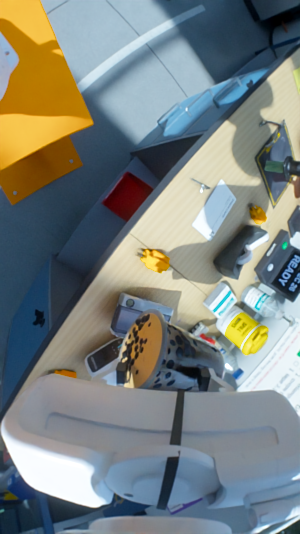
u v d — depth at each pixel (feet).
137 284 1.292
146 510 1.502
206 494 0.216
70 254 3.178
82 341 1.259
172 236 1.270
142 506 1.134
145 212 1.105
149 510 1.487
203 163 1.146
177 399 0.373
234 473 0.199
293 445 0.230
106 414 0.321
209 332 2.081
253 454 0.229
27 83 0.664
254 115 1.165
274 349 1.854
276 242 1.935
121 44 2.301
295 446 0.227
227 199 1.368
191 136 1.676
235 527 0.947
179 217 1.234
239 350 2.128
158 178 3.355
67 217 3.359
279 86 1.147
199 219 1.314
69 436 0.256
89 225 3.144
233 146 1.199
